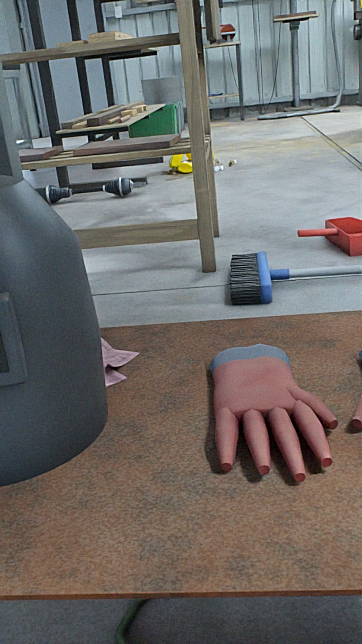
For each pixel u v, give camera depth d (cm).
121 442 64.1
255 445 57.1
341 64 702.4
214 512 52.4
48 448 59.8
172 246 214.9
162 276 184.2
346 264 176.1
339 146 403.9
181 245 214.8
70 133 335.8
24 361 54.0
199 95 164.8
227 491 54.9
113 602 71.3
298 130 518.0
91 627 68.3
